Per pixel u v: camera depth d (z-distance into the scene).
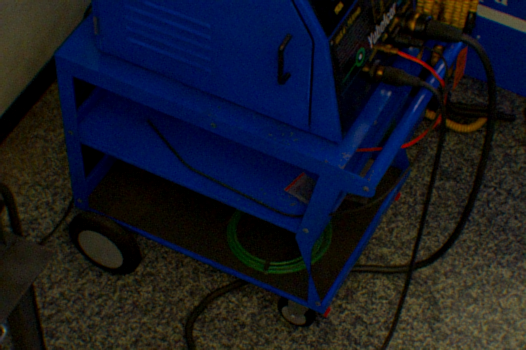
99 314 3.653
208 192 3.365
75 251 3.776
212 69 3.111
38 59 4.028
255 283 3.531
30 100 4.062
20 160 3.968
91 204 3.668
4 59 3.853
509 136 4.053
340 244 3.602
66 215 3.791
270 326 3.640
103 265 3.707
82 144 3.579
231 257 3.571
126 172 3.736
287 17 2.889
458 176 3.958
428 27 3.212
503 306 3.688
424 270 3.757
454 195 3.916
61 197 3.888
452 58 3.305
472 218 3.867
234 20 2.969
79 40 3.292
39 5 3.916
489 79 3.234
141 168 3.420
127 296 3.690
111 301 3.679
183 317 3.652
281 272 3.527
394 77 3.118
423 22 3.209
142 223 3.632
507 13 3.762
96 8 3.157
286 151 3.112
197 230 3.622
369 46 3.093
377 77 3.143
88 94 3.505
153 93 3.192
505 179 3.954
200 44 3.070
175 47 3.113
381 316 3.664
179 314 3.658
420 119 3.924
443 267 3.764
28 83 4.027
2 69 3.863
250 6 2.917
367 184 3.060
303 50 2.934
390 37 3.185
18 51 3.906
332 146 3.104
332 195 3.142
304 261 3.362
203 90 3.180
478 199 3.909
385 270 3.734
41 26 3.972
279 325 3.642
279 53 2.907
